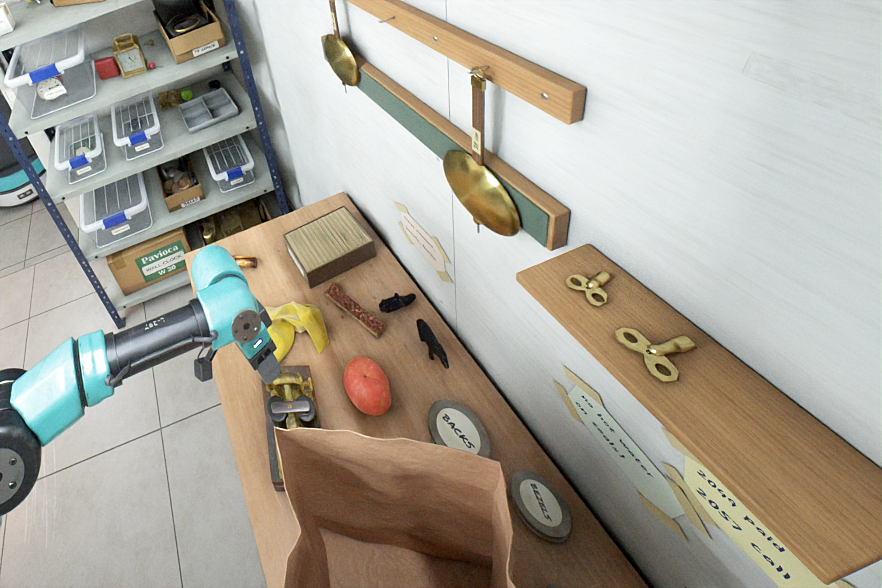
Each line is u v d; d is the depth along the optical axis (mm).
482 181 542
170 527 1299
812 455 306
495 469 476
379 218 1036
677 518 481
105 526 1344
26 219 2634
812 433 314
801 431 316
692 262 368
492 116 539
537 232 500
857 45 240
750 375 347
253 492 734
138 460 1461
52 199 1555
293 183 1878
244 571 1183
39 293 2149
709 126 321
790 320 315
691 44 314
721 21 293
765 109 287
